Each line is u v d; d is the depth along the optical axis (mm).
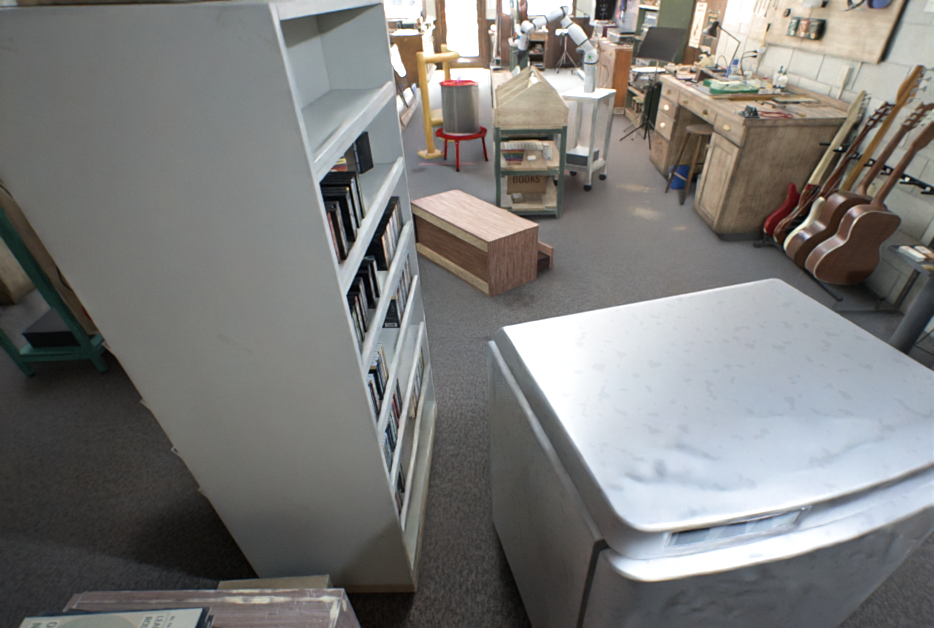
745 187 3292
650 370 973
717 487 746
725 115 3238
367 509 1255
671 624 833
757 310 1143
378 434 1092
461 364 2445
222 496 1217
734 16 4534
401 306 1515
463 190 4519
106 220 762
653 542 712
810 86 3485
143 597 935
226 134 684
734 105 3335
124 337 906
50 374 2436
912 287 2673
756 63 4190
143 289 841
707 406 888
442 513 1756
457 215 3048
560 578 1005
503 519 1489
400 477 1449
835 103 3193
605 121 6665
